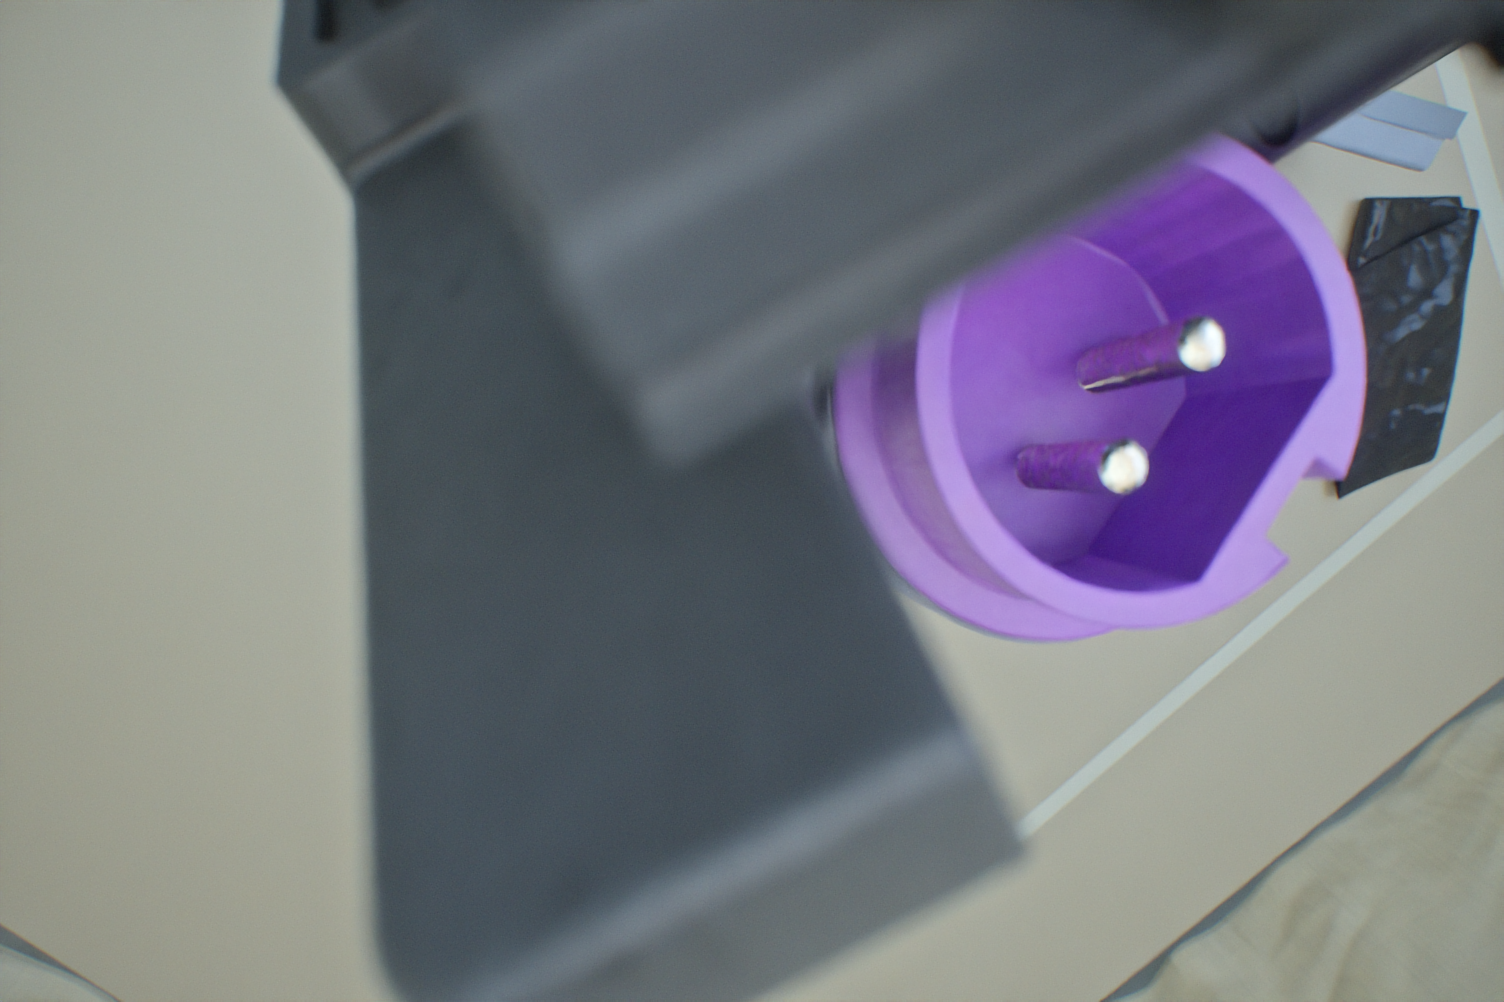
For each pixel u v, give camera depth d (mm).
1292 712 689
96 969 563
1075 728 653
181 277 454
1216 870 726
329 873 573
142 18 419
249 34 428
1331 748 708
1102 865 700
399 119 58
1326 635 672
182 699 521
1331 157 554
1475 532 668
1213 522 96
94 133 429
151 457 477
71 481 474
